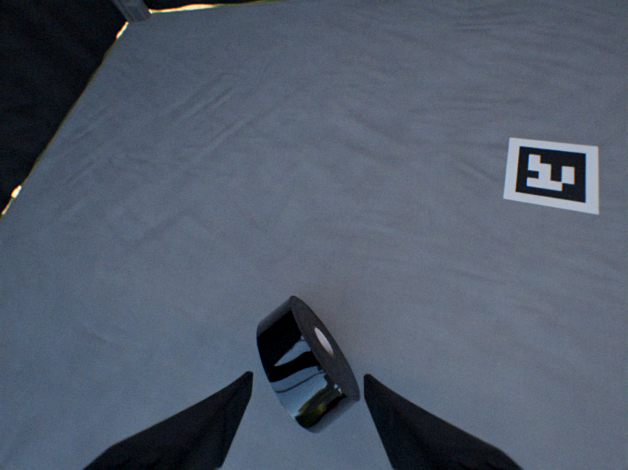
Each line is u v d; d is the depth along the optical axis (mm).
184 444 59
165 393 236
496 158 246
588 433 168
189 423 69
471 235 226
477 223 229
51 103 410
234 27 414
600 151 227
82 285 299
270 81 351
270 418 210
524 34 288
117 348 262
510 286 206
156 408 233
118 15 481
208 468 69
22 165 388
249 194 293
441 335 205
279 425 207
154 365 247
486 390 187
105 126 397
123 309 276
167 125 366
